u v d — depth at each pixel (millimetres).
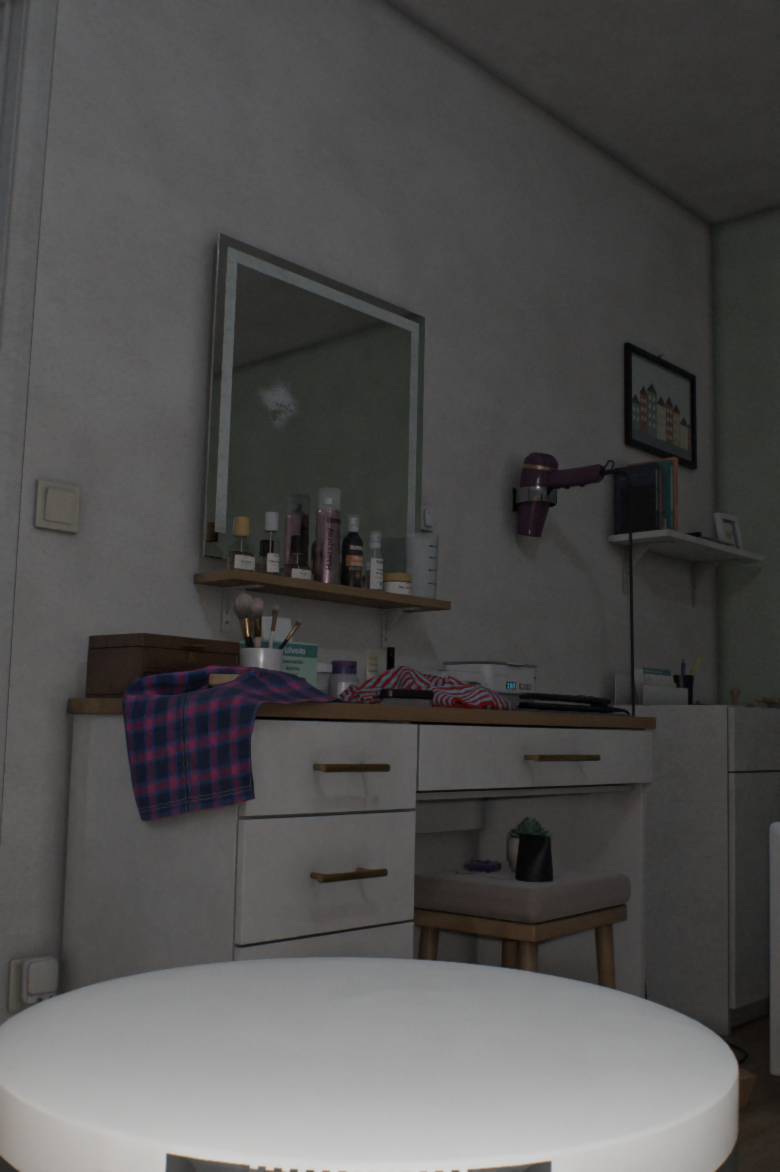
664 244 3569
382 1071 393
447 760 1929
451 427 2738
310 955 1677
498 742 2033
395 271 2627
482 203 2888
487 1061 408
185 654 1894
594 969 2436
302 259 2413
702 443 3660
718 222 3779
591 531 3152
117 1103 368
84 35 2046
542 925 1983
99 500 2011
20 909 1849
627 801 2426
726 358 3726
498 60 2891
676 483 3188
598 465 2739
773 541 3552
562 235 3147
